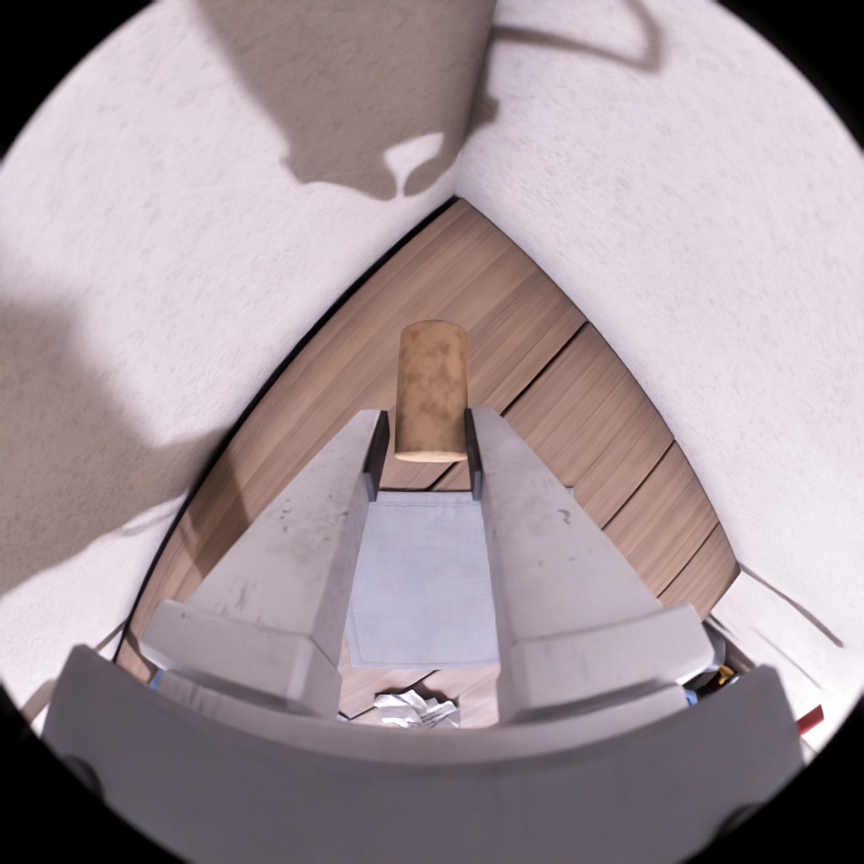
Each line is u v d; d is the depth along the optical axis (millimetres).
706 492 280
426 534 262
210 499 251
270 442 248
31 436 53
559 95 90
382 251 239
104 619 191
